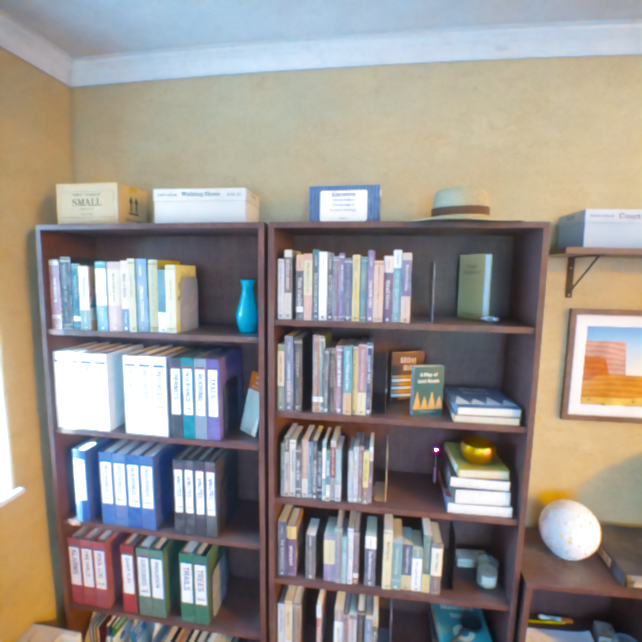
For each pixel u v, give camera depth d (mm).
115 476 1621
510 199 1564
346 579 1533
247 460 1836
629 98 1459
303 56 1599
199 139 1724
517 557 1391
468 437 1531
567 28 1416
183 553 1648
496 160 1555
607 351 1561
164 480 1683
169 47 1630
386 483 1491
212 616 1679
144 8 1377
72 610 1739
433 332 1644
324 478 1493
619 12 1341
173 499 1765
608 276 1541
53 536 1775
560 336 1594
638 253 1284
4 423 1537
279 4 1357
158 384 1543
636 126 1467
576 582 1377
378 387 1705
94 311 1584
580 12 1352
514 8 1347
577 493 1653
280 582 1552
